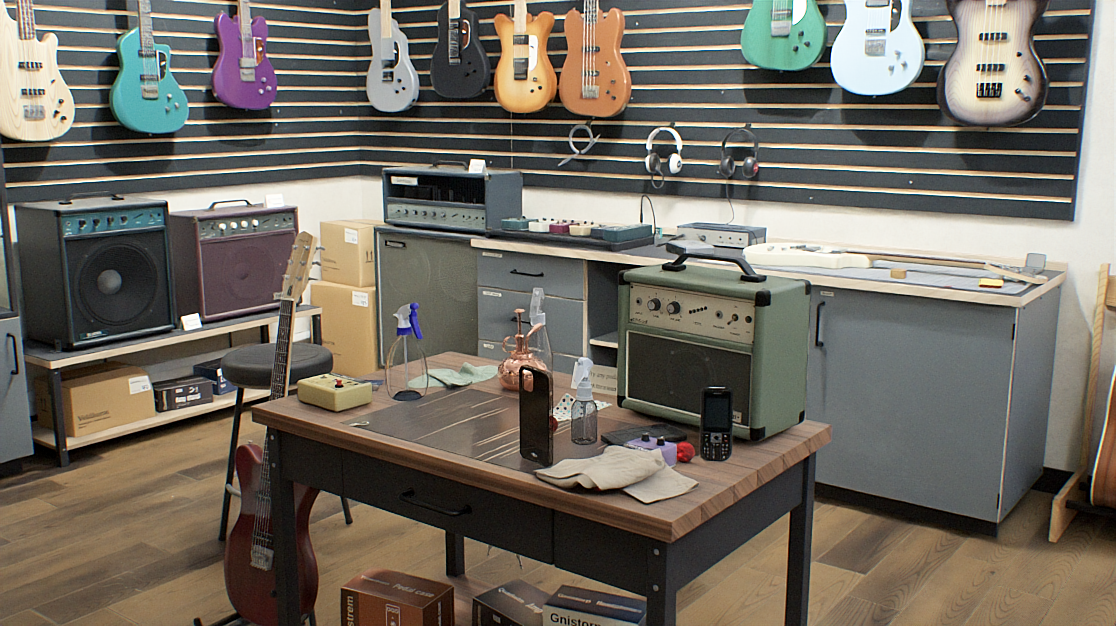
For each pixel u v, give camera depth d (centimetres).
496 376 239.6
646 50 446.2
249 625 282.0
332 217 552.6
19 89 402.8
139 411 433.2
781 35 394.6
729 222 424.3
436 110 521.7
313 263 264.7
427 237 485.0
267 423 214.4
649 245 420.5
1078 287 360.3
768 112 416.1
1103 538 337.4
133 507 363.0
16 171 417.8
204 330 444.3
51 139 415.2
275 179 518.2
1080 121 349.7
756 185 424.3
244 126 500.1
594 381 227.5
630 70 450.9
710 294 192.8
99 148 444.1
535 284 426.8
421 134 532.4
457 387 230.1
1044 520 351.7
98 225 407.7
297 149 526.6
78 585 305.1
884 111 388.5
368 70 528.3
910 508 353.9
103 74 441.5
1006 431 325.1
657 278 198.9
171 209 476.8
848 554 325.6
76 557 323.6
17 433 388.8
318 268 549.3
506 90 477.4
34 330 417.7
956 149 376.6
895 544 332.9
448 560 268.4
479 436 197.0
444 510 185.3
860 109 393.7
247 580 267.2
